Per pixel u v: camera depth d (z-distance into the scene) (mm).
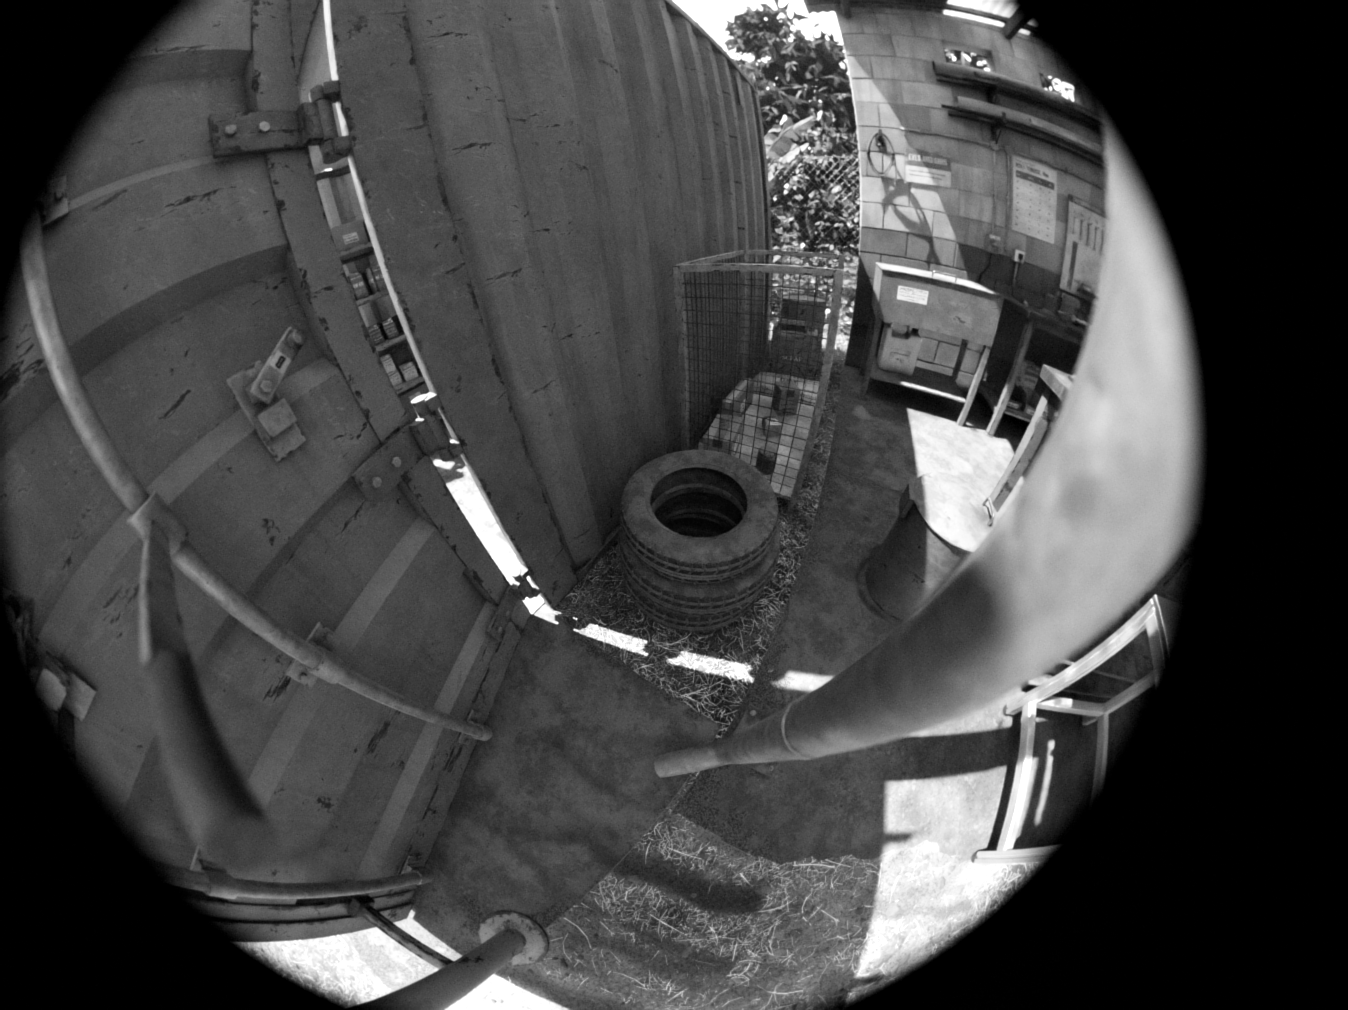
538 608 1137
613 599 1129
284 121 208
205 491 240
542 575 1020
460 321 586
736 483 1065
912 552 670
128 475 119
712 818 484
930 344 1690
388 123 328
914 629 101
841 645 773
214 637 215
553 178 652
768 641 871
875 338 1593
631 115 763
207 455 249
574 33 483
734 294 1749
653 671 883
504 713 821
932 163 963
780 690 730
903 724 90
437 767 561
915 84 650
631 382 1188
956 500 605
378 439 537
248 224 242
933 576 606
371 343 502
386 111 313
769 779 530
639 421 1310
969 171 791
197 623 195
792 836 375
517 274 658
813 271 735
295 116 220
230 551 266
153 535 120
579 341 915
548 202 682
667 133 921
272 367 293
